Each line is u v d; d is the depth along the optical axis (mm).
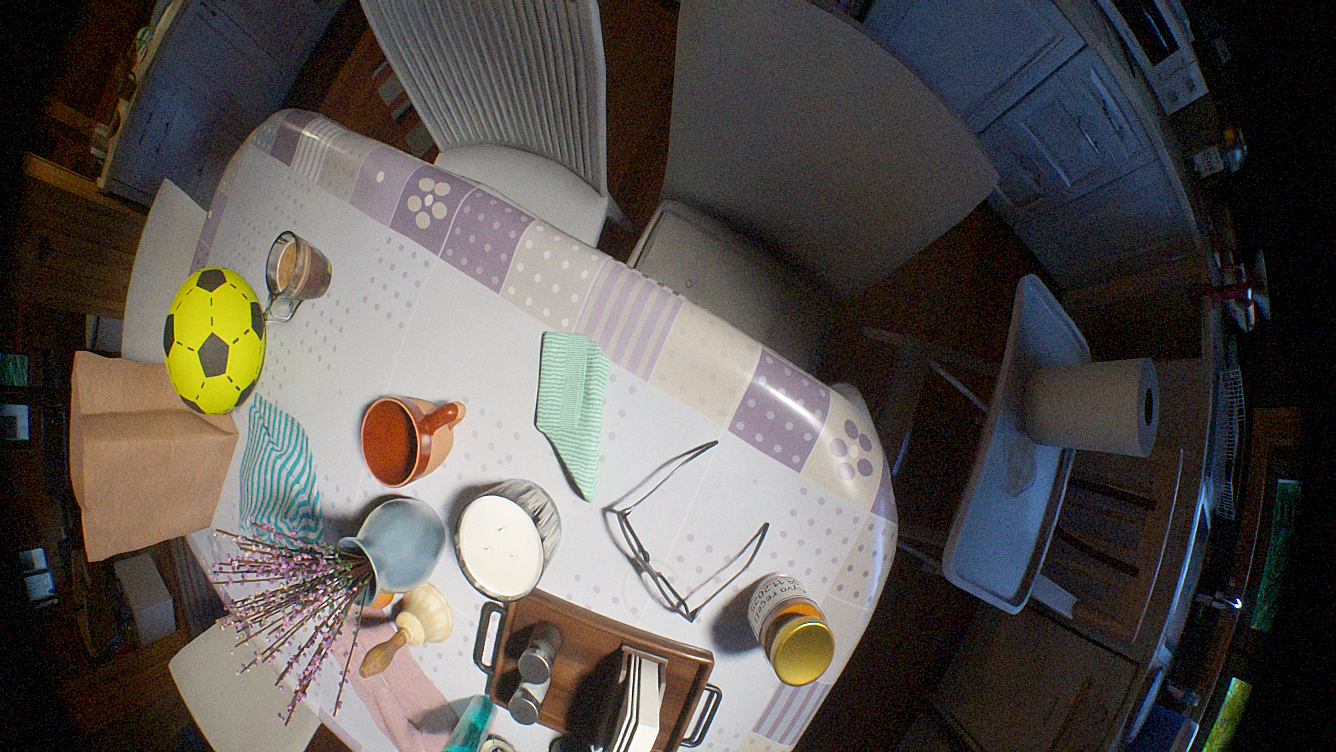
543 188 795
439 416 387
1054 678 654
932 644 1198
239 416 477
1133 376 257
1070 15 384
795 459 471
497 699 445
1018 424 474
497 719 464
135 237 574
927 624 1201
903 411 909
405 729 449
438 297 482
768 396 467
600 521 474
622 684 403
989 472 472
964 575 467
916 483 1218
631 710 357
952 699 1035
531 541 398
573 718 458
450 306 481
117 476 197
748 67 475
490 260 478
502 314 481
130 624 731
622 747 337
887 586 1207
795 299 733
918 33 813
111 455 181
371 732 460
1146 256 646
